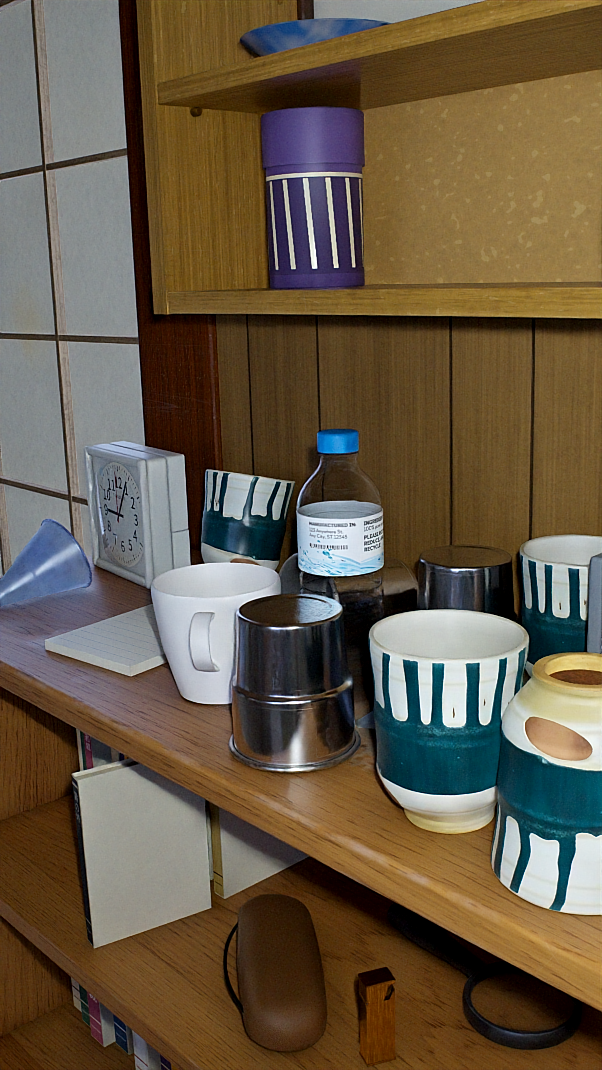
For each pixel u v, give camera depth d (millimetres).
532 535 812
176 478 979
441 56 633
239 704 623
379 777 606
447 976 804
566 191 727
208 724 685
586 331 745
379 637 556
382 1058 715
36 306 1394
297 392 978
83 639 830
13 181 1382
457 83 729
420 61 648
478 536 851
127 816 844
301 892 922
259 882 940
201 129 812
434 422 864
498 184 766
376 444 916
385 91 755
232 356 1038
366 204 864
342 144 752
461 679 504
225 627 688
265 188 862
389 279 860
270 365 999
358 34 628
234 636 692
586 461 764
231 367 1042
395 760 532
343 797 584
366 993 699
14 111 1350
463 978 801
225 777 613
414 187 824
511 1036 721
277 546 951
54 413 1409
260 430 1027
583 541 722
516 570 829
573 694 463
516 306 582
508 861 488
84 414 1353
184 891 886
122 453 1000
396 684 519
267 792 592
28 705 1064
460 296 609
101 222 1248
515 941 464
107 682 762
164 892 876
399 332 874
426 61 648
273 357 994
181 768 642
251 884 935
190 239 821
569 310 558
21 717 1060
